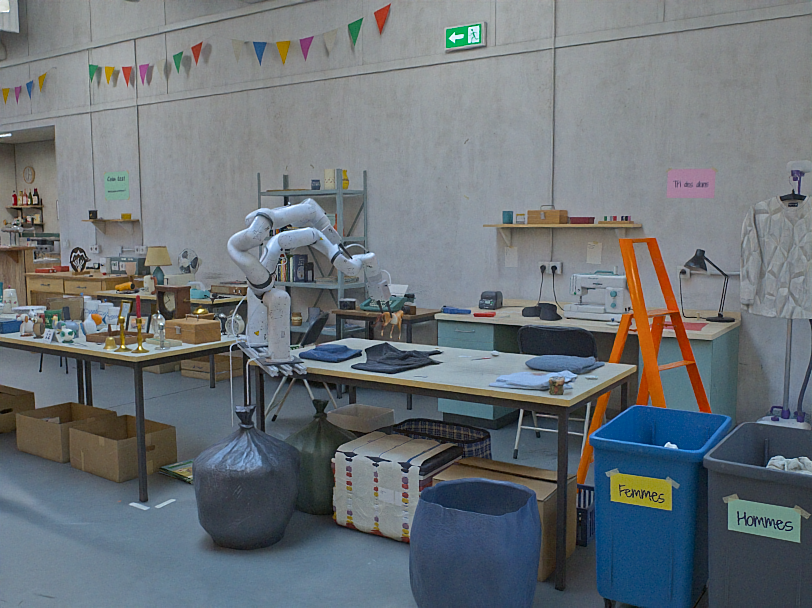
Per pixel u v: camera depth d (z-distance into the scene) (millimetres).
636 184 5224
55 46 8741
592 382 3126
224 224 7464
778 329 4810
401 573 3088
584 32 5332
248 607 2818
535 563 2673
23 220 13595
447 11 5911
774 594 2317
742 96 4808
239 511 3244
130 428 4707
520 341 4625
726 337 4611
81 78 8522
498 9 5675
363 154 6470
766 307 4404
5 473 4336
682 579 2529
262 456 3284
